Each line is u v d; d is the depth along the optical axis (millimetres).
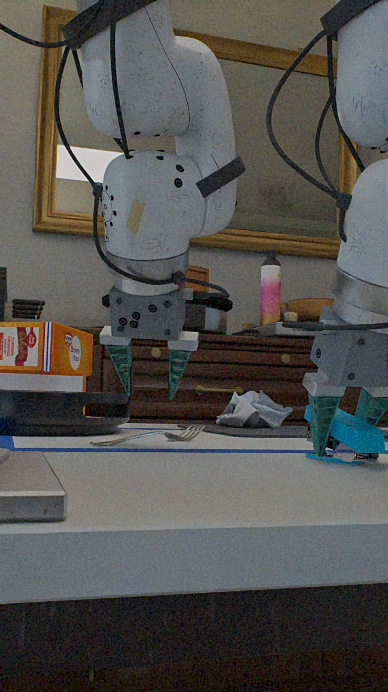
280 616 278
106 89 538
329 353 516
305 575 272
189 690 1424
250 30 2110
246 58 2074
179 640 266
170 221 572
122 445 661
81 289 1911
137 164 555
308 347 1530
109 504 303
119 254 586
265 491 361
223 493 348
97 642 257
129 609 261
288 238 2068
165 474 426
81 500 312
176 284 595
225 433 893
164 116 558
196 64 553
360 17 473
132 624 261
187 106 560
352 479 428
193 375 1451
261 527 268
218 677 1419
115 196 562
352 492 367
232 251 2044
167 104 551
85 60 548
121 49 529
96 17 523
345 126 490
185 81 550
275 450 651
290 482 403
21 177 1886
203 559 261
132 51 530
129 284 601
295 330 1552
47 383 815
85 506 296
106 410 960
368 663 1515
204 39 2032
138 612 262
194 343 643
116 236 579
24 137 1895
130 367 677
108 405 958
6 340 812
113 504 303
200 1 2070
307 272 2109
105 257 581
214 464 499
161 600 265
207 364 1459
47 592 244
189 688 1422
